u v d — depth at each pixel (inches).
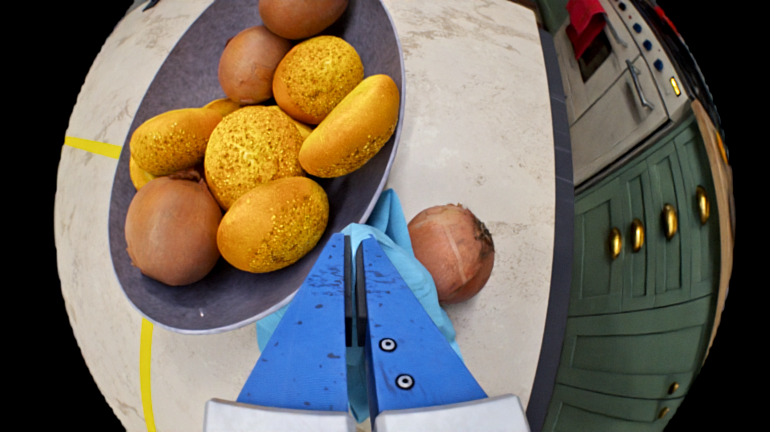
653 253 23.76
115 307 8.46
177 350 8.64
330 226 8.82
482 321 10.35
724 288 9.63
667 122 23.28
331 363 2.26
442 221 8.34
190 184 6.07
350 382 7.26
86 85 11.17
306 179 6.96
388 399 2.04
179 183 5.82
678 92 18.30
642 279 25.00
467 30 14.44
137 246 5.01
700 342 12.18
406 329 2.67
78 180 9.44
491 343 10.16
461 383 2.20
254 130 6.50
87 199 9.36
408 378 2.20
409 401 2.04
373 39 8.99
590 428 23.75
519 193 11.90
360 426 8.86
